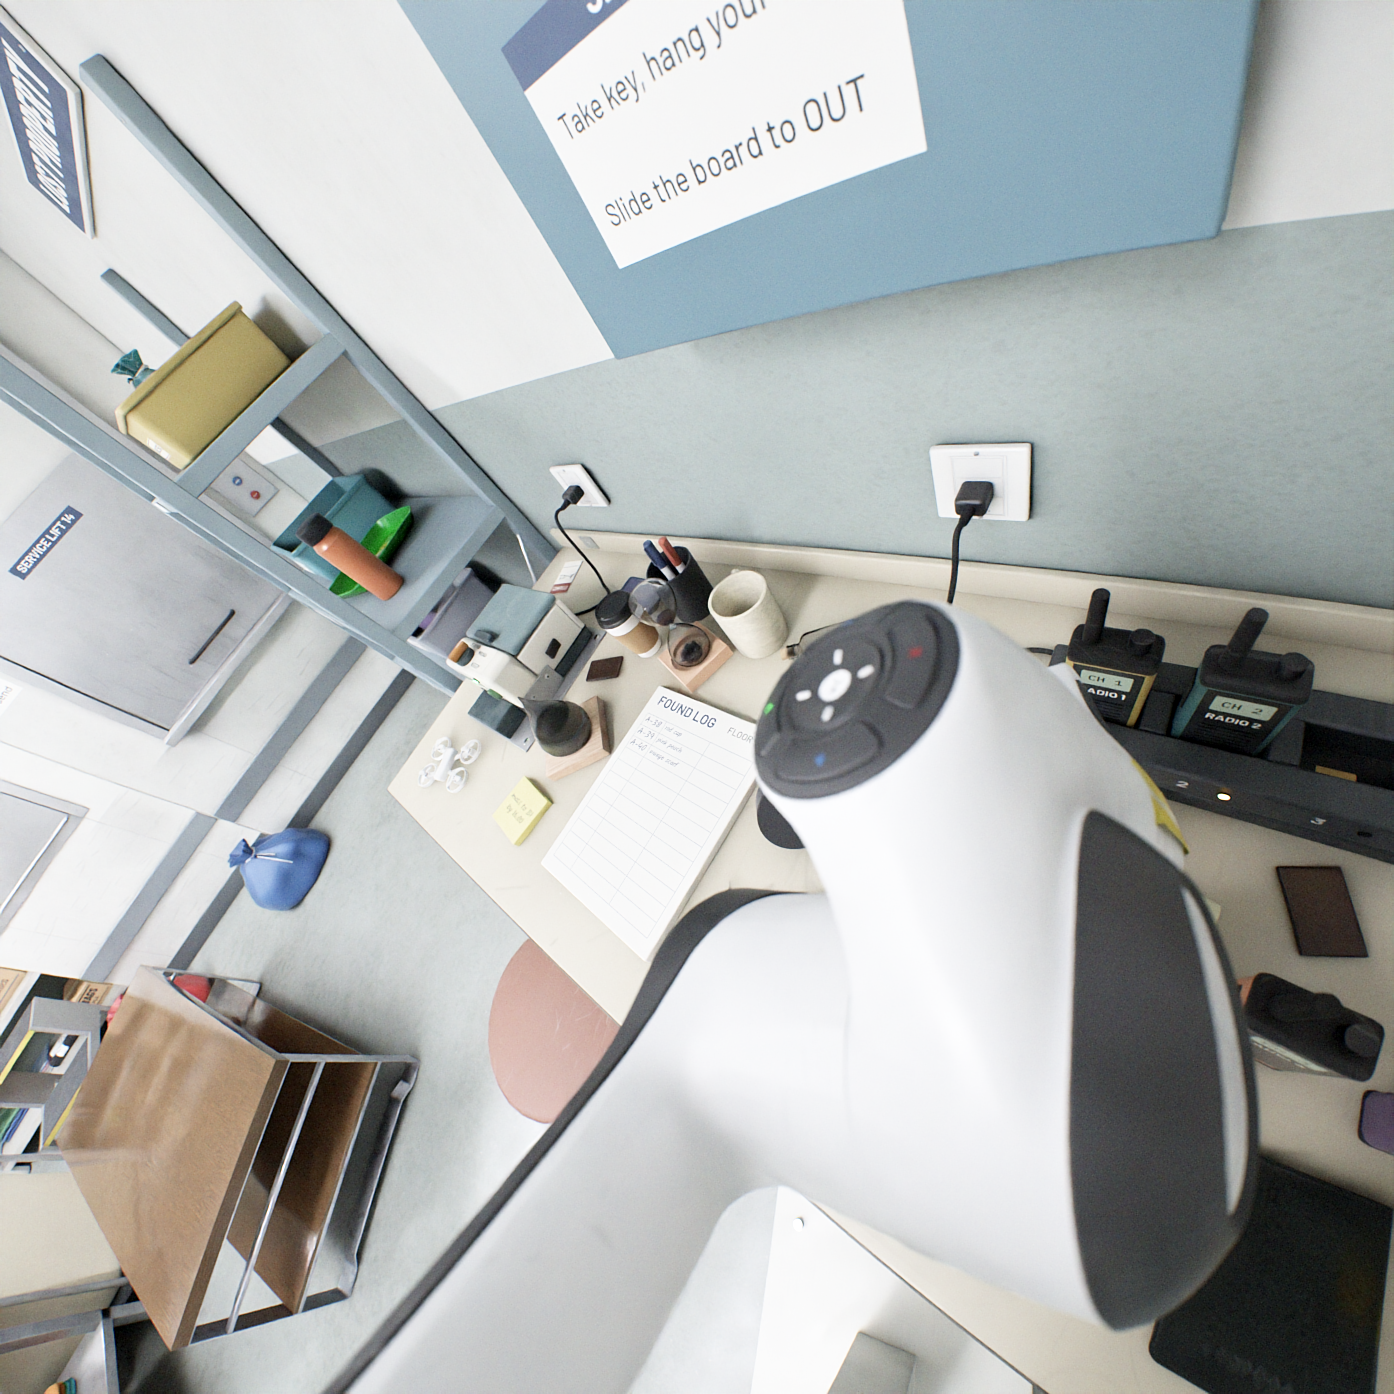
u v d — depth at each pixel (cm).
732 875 55.1
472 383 76.3
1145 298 29.5
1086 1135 8.6
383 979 171.9
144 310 110.3
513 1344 10.1
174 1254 98.5
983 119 20.0
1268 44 18.5
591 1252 12.0
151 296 107.5
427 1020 154.6
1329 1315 22.4
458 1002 152.9
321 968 189.5
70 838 193.9
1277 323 26.8
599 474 81.0
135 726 186.7
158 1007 151.6
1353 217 21.5
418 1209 124.2
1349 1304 22.2
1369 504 31.3
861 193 24.8
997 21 17.2
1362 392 26.9
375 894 196.8
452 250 54.8
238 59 44.0
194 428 80.5
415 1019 156.9
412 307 67.1
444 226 52.3
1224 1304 24.8
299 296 72.3
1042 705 12.7
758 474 62.7
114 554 172.0
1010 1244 9.0
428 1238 119.0
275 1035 159.4
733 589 67.8
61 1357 124.3
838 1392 63.1
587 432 72.8
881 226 25.7
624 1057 16.8
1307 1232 24.6
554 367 64.1
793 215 27.3
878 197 24.6
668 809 61.7
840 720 13.1
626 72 24.7
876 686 12.9
